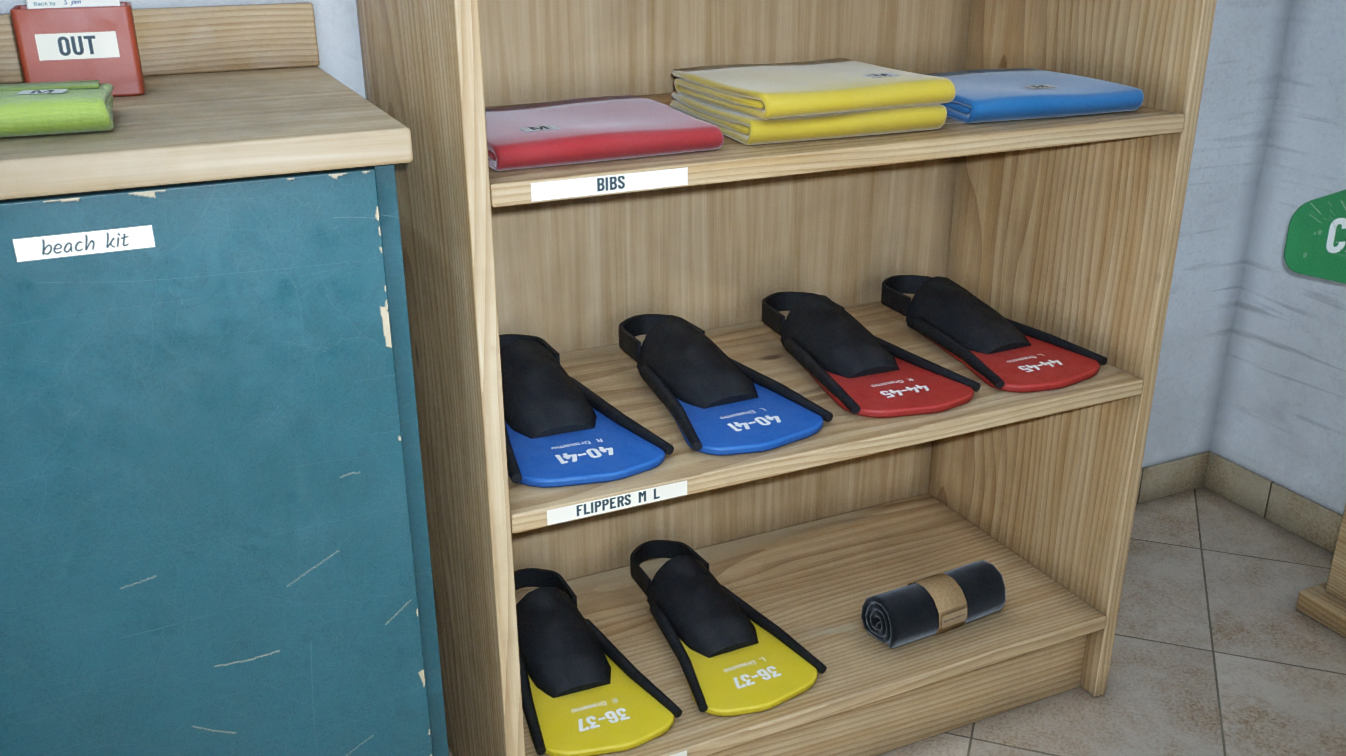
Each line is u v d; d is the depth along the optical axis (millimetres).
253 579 1115
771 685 1531
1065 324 1675
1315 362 2104
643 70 1563
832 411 1464
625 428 1391
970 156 1801
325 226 1032
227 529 1088
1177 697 1750
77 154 923
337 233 1039
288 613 1143
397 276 1093
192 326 1013
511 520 1224
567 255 1607
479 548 1276
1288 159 2086
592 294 1643
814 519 1957
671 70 1580
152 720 1121
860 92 1274
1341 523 1898
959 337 1644
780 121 1254
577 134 1165
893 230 1825
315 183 1016
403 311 1107
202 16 1315
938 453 2001
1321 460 2125
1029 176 1692
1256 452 2249
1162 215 1487
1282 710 1722
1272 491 2222
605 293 1651
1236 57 2019
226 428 1056
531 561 1750
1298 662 1829
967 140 1304
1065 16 1579
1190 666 1820
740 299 1749
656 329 1561
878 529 1927
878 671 1576
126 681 1097
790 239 1750
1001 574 1693
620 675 1551
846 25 1668
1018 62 1674
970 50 1761
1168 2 1425
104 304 977
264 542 1107
